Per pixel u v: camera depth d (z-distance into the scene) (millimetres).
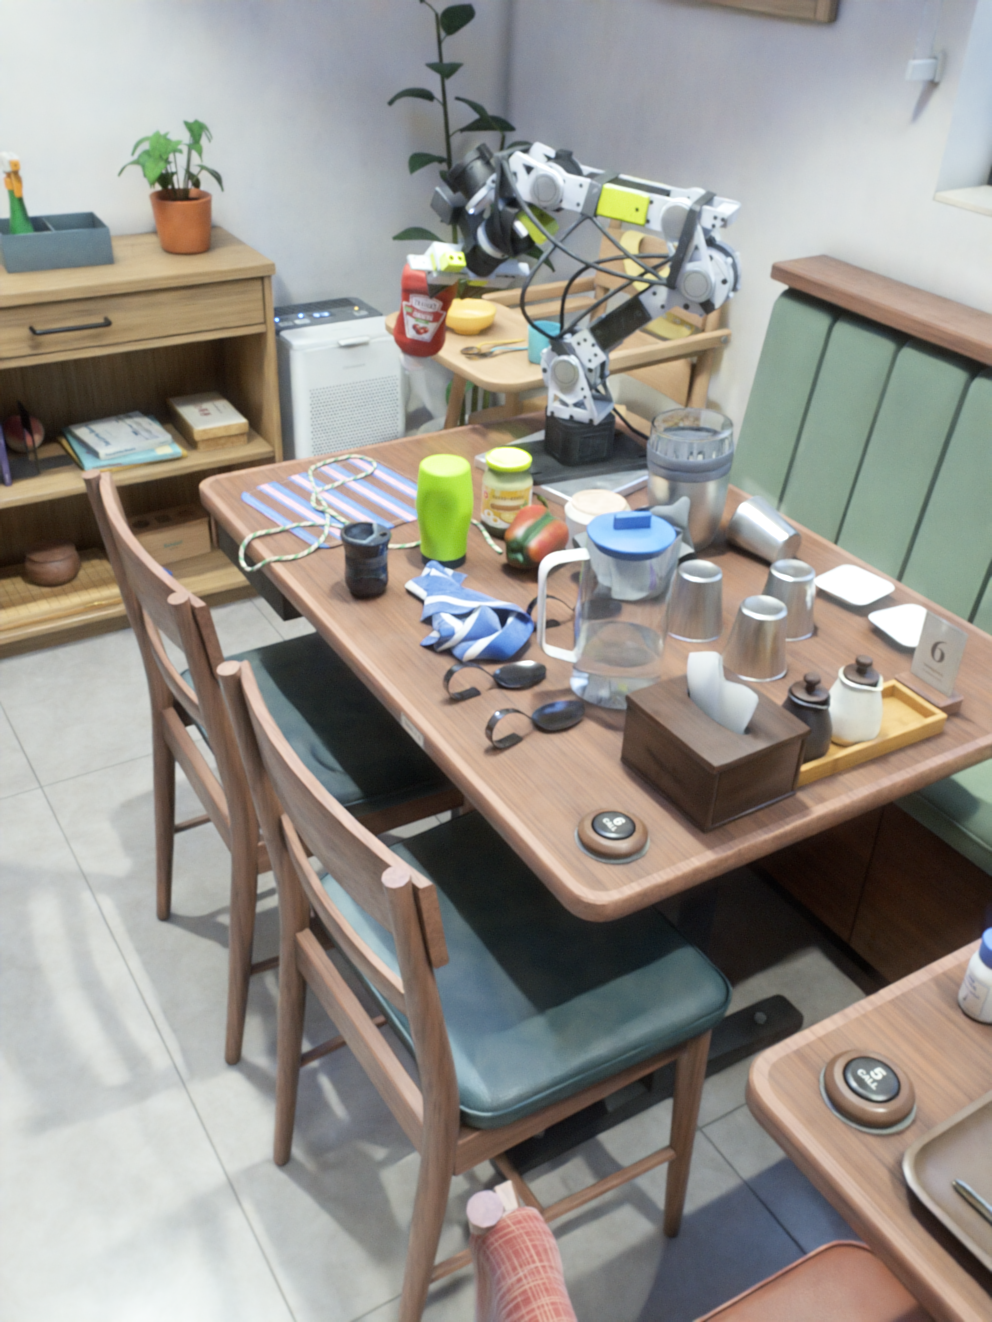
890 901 1882
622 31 2588
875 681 1290
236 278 2537
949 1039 1014
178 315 2524
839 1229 1674
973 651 1508
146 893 2142
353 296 3035
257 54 2655
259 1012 1937
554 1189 1704
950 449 1985
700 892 1593
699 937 1645
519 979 1407
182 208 2516
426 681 1410
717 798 1191
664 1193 1706
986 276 2002
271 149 2764
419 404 3282
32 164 2532
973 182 2082
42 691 2624
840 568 1630
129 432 2718
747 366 2520
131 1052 1867
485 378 2180
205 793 1749
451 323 2366
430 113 2916
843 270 2184
